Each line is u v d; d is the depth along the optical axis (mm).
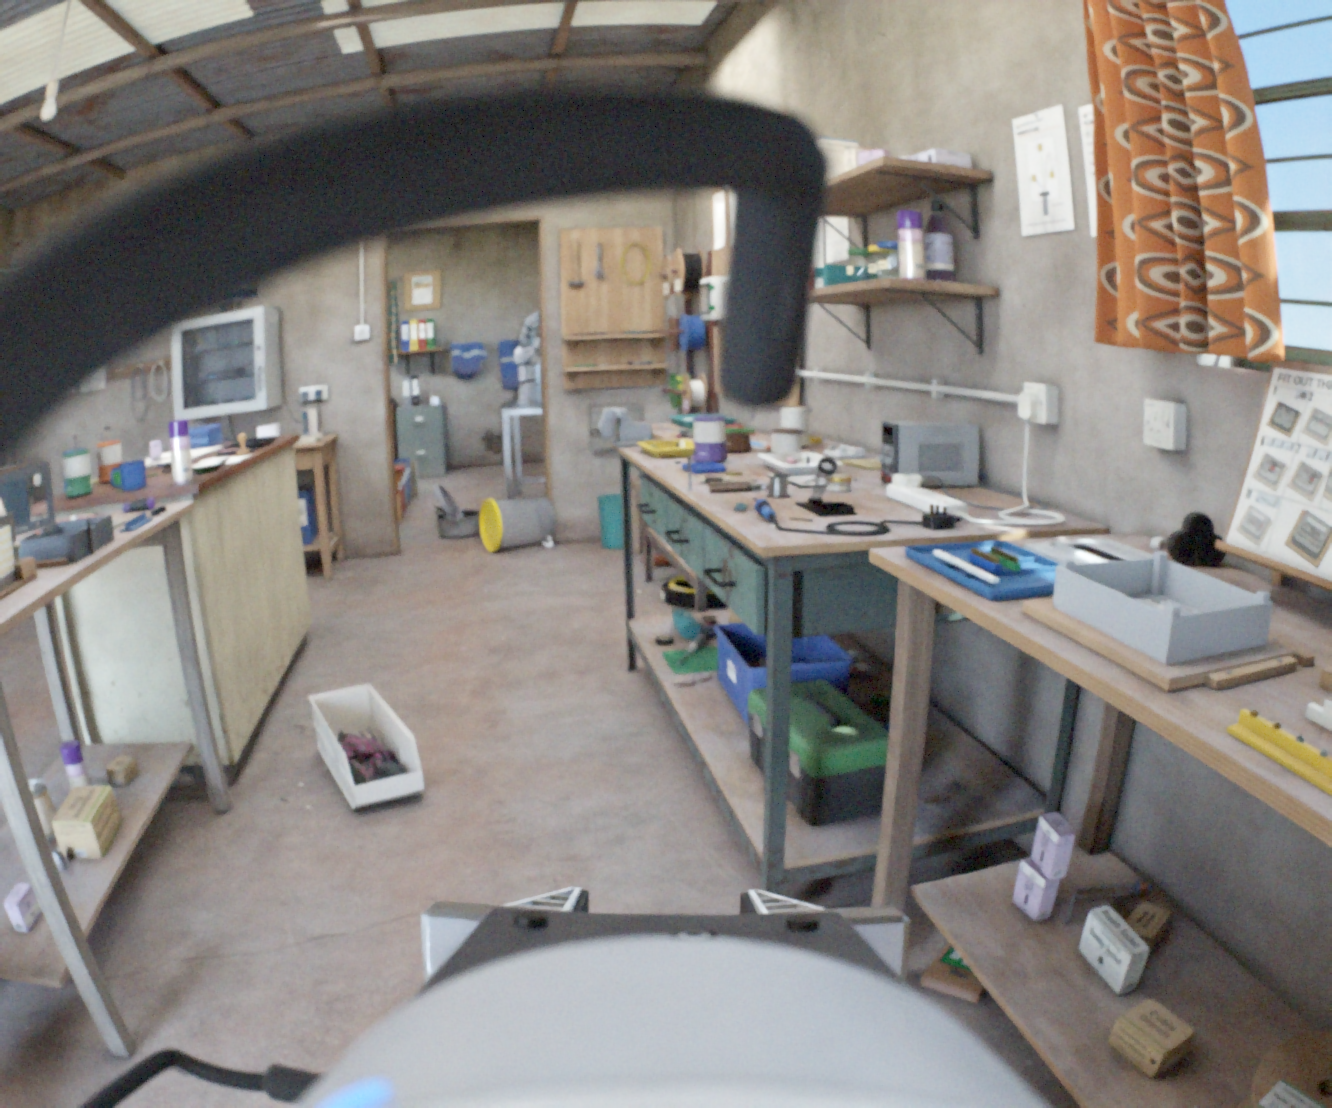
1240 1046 991
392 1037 59
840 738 1866
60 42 1844
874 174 1955
